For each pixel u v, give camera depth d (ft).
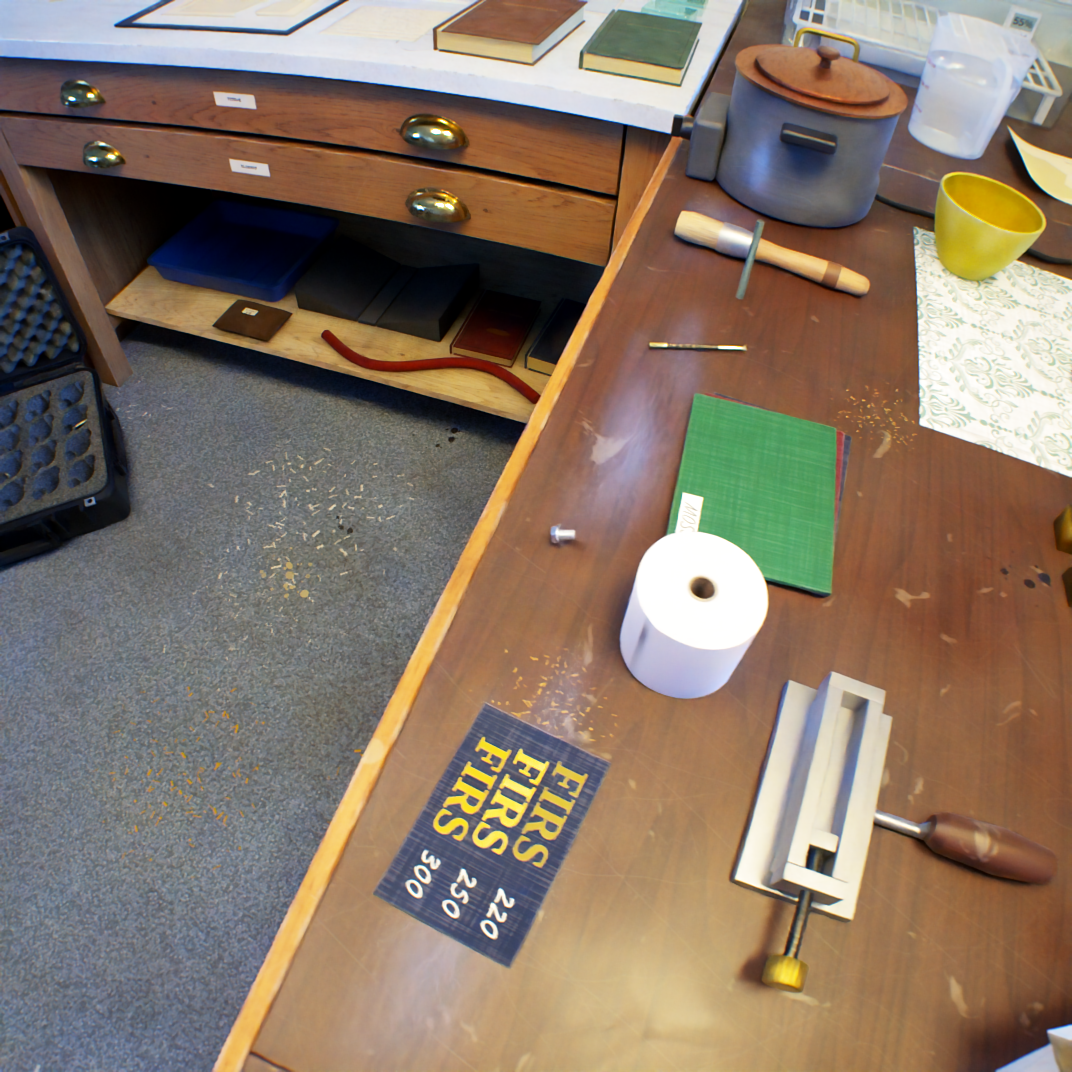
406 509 5.079
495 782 1.158
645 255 2.006
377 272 5.463
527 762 1.178
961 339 1.861
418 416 5.585
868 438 1.630
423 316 5.029
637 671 1.261
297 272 5.399
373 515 5.043
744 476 1.511
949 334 1.870
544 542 1.439
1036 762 1.185
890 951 1.010
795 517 1.454
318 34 3.044
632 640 1.229
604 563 1.415
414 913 1.036
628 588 1.384
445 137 3.048
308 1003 0.962
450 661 1.289
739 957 1.013
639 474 1.544
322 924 1.029
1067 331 1.926
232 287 5.315
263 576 4.734
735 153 2.124
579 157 2.988
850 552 1.444
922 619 1.357
